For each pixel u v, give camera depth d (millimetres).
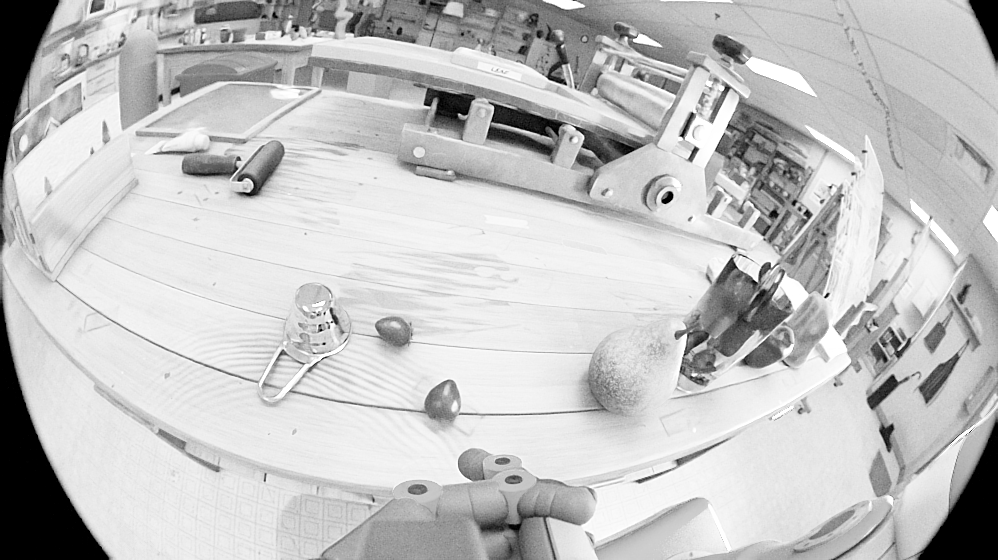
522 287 320
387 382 193
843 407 1586
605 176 474
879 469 896
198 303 163
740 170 6037
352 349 202
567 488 70
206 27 1691
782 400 286
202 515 327
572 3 4674
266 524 444
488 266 329
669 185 487
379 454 151
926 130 703
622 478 272
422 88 4848
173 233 191
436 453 164
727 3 1743
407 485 70
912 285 1993
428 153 427
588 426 212
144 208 186
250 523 416
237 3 1776
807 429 1318
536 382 233
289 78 1613
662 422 229
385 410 176
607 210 562
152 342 118
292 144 396
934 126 575
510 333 266
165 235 184
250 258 221
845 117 2013
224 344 154
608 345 218
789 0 1070
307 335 177
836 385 1794
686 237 606
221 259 204
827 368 384
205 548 241
